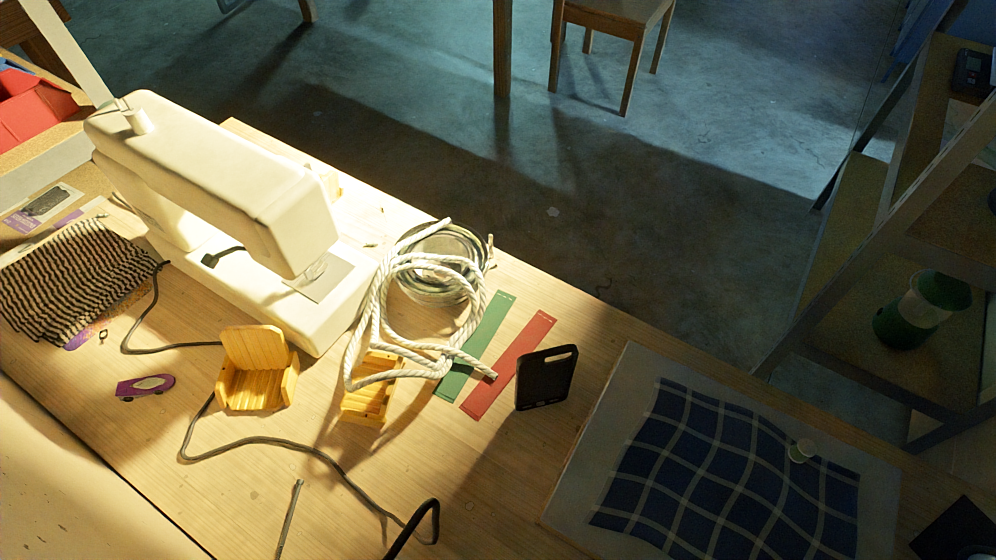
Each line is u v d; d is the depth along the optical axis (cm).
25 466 46.6
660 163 225.4
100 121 71.7
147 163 67.9
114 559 41.0
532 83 259.0
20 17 141.5
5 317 84.5
